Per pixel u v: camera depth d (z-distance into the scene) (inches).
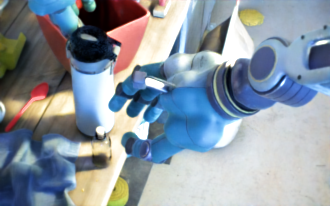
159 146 36.42
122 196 74.21
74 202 44.54
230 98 31.31
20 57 54.68
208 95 32.25
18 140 47.57
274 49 28.59
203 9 101.78
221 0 118.35
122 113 50.68
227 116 32.37
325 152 93.74
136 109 41.01
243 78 30.49
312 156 93.10
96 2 54.61
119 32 48.39
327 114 99.22
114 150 48.02
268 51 28.75
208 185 88.65
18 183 43.81
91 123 46.74
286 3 118.90
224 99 31.42
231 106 31.41
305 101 29.54
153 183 88.45
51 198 44.58
